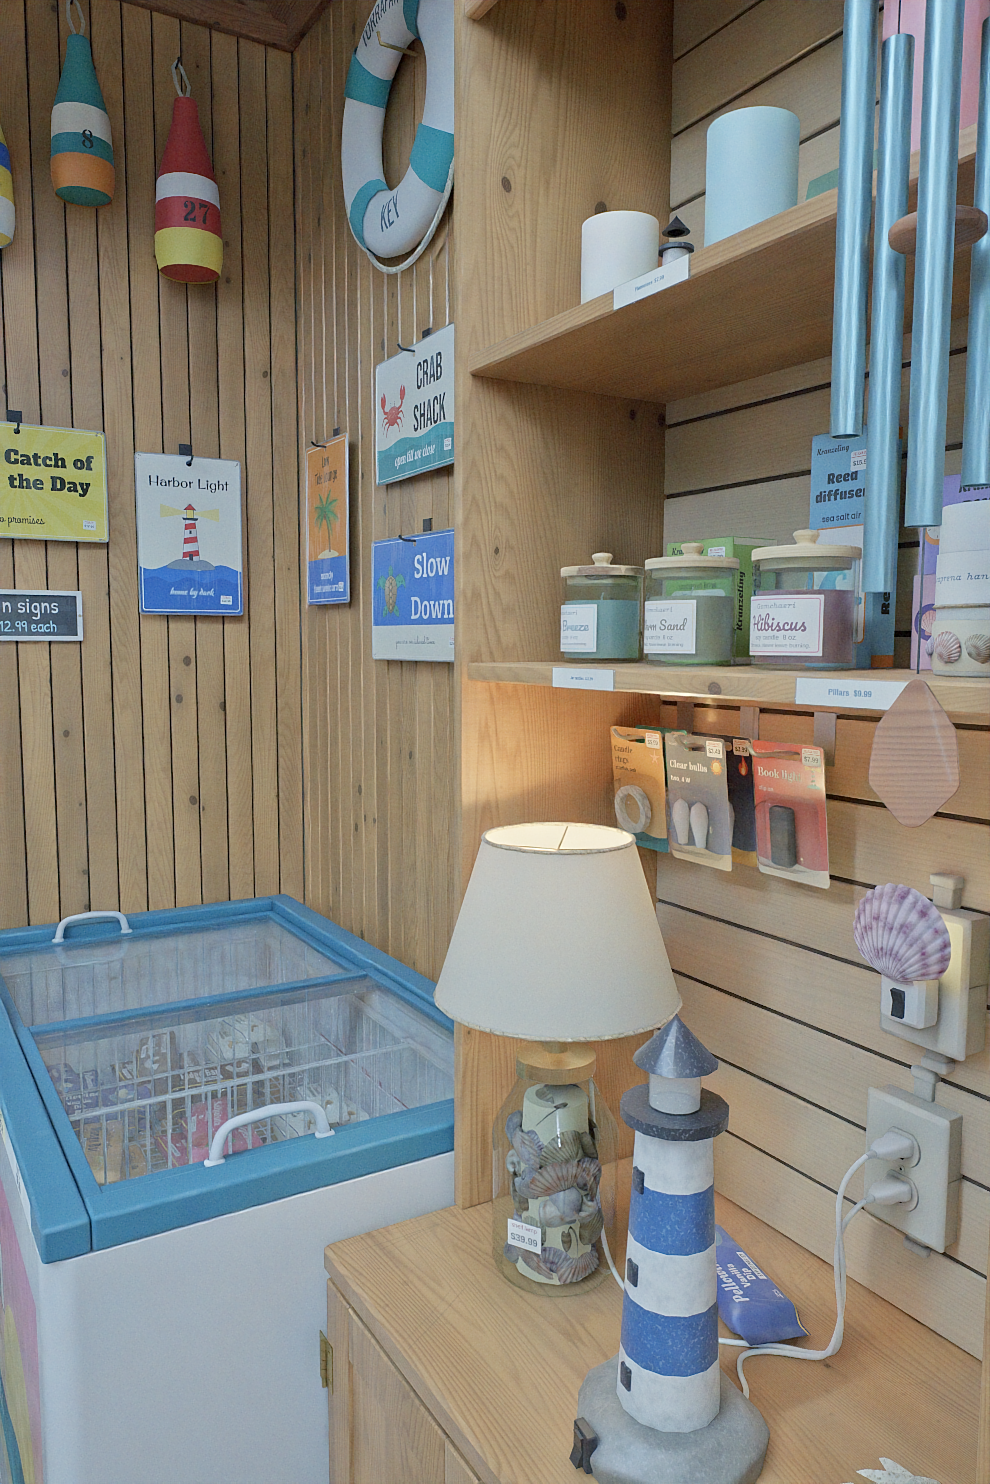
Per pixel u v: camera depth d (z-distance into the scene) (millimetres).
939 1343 904
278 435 2099
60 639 1913
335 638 2008
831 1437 797
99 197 1830
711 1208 758
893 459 514
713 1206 762
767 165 810
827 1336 913
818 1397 839
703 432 1107
